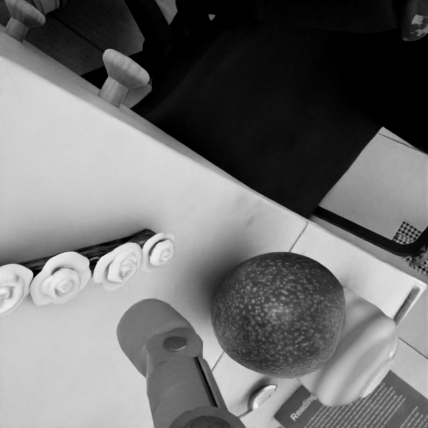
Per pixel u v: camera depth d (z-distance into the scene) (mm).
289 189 782
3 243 159
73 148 158
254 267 245
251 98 583
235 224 258
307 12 412
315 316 223
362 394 435
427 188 1544
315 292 228
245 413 423
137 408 296
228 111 564
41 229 167
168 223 216
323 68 665
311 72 649
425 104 744
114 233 194
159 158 188
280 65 591
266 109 619
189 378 107
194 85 511
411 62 695
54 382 221
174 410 99
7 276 149
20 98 136
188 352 118
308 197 843
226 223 251
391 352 433
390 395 542
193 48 522
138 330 129
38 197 159
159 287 239
